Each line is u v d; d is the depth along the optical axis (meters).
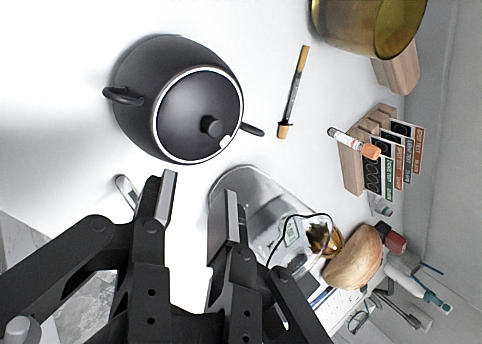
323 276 0.674
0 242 0.514
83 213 0.295
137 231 0.122
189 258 0.414
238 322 0.107
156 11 0.249
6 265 0.459
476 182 0.570
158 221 0.130
